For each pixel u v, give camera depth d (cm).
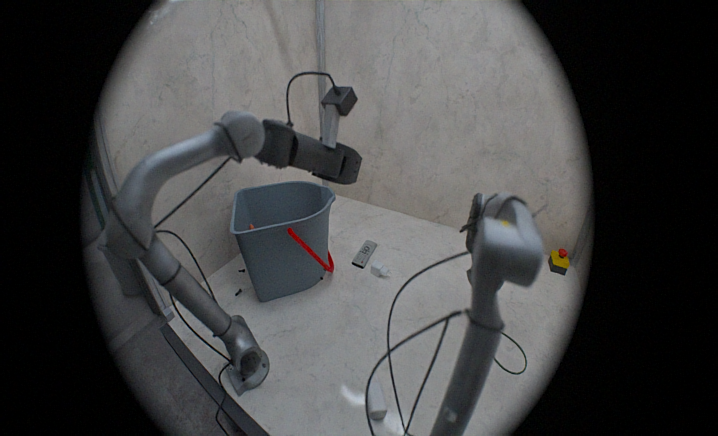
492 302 26.3
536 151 81.5
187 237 75.9
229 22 71.4
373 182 127.3
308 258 75.5
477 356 27.0
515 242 24.6
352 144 125.8
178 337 64.9
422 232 109.2
